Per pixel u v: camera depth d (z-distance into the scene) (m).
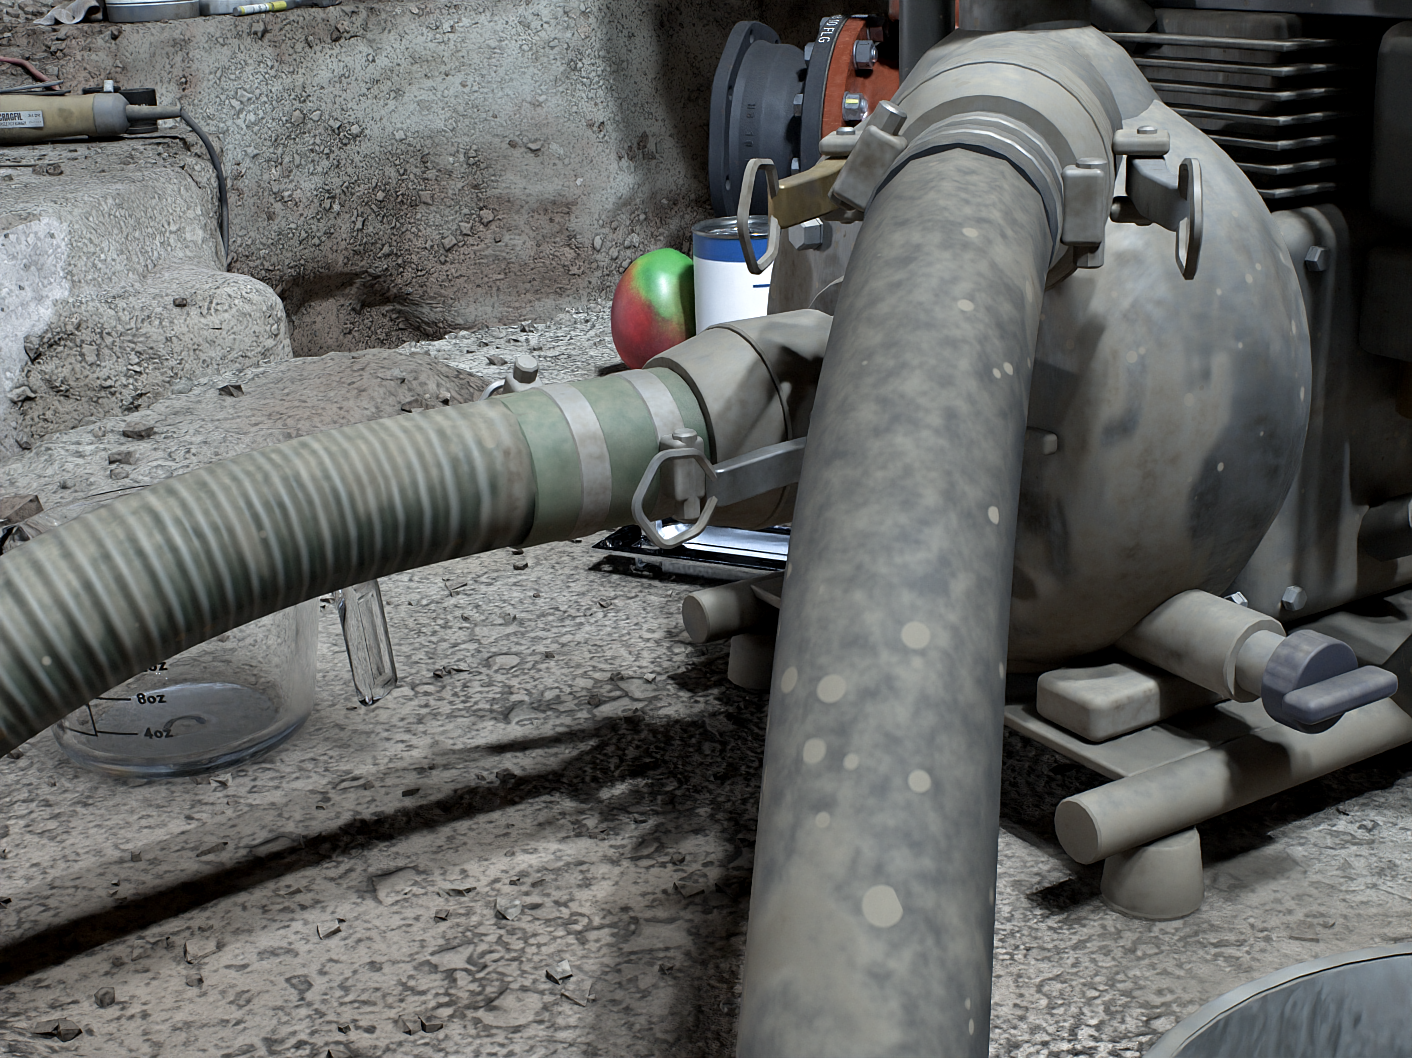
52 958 0.606
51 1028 0.561
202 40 3.389
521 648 0.849
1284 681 0.581
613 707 0.782
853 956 0.317
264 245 3.549
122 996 0.584
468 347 1.430
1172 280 0.581
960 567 0.349
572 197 3.888
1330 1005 0.485
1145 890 0.602
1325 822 0.663
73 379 1.973
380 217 3.746
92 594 0.496
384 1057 0.548
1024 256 0.405
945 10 0.804
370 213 3.726
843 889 0.323
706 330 0.621
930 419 0.363
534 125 3.828
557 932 0.612
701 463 0.554
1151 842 0.603
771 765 0.344
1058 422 0.591
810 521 0.362
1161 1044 0.455
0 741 0.495
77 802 0.713
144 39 3.287
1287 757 0.623
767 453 0.571
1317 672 0.581
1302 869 0.632
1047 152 0.479
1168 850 0.598
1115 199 0.539
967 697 0.340
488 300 3.906
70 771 0.739
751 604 0.779
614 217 3.953
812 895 0.325
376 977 0.590
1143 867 0.601
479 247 3.876
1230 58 0.681
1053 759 0.720
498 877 0.647
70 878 0.656
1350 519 0.708
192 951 0.604
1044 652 0.647
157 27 3.323
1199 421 0.586
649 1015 0.564
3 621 0.489
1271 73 0.650
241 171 3.485
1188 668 0.617
